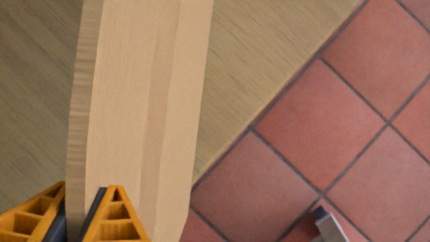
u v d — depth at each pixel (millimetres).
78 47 128
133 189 204
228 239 1385
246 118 477
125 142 180
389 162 1358
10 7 487
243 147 1378
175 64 270
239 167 1380
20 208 130
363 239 1365
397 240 1361
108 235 128
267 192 1377
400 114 1355
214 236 1387
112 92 152
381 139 1358
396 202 1359
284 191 1375
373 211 1363
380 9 1352
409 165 1355
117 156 169
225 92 477
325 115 1365
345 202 1367
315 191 1372
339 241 1046
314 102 1366
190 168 415
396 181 1358
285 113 1371
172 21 242
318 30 472
